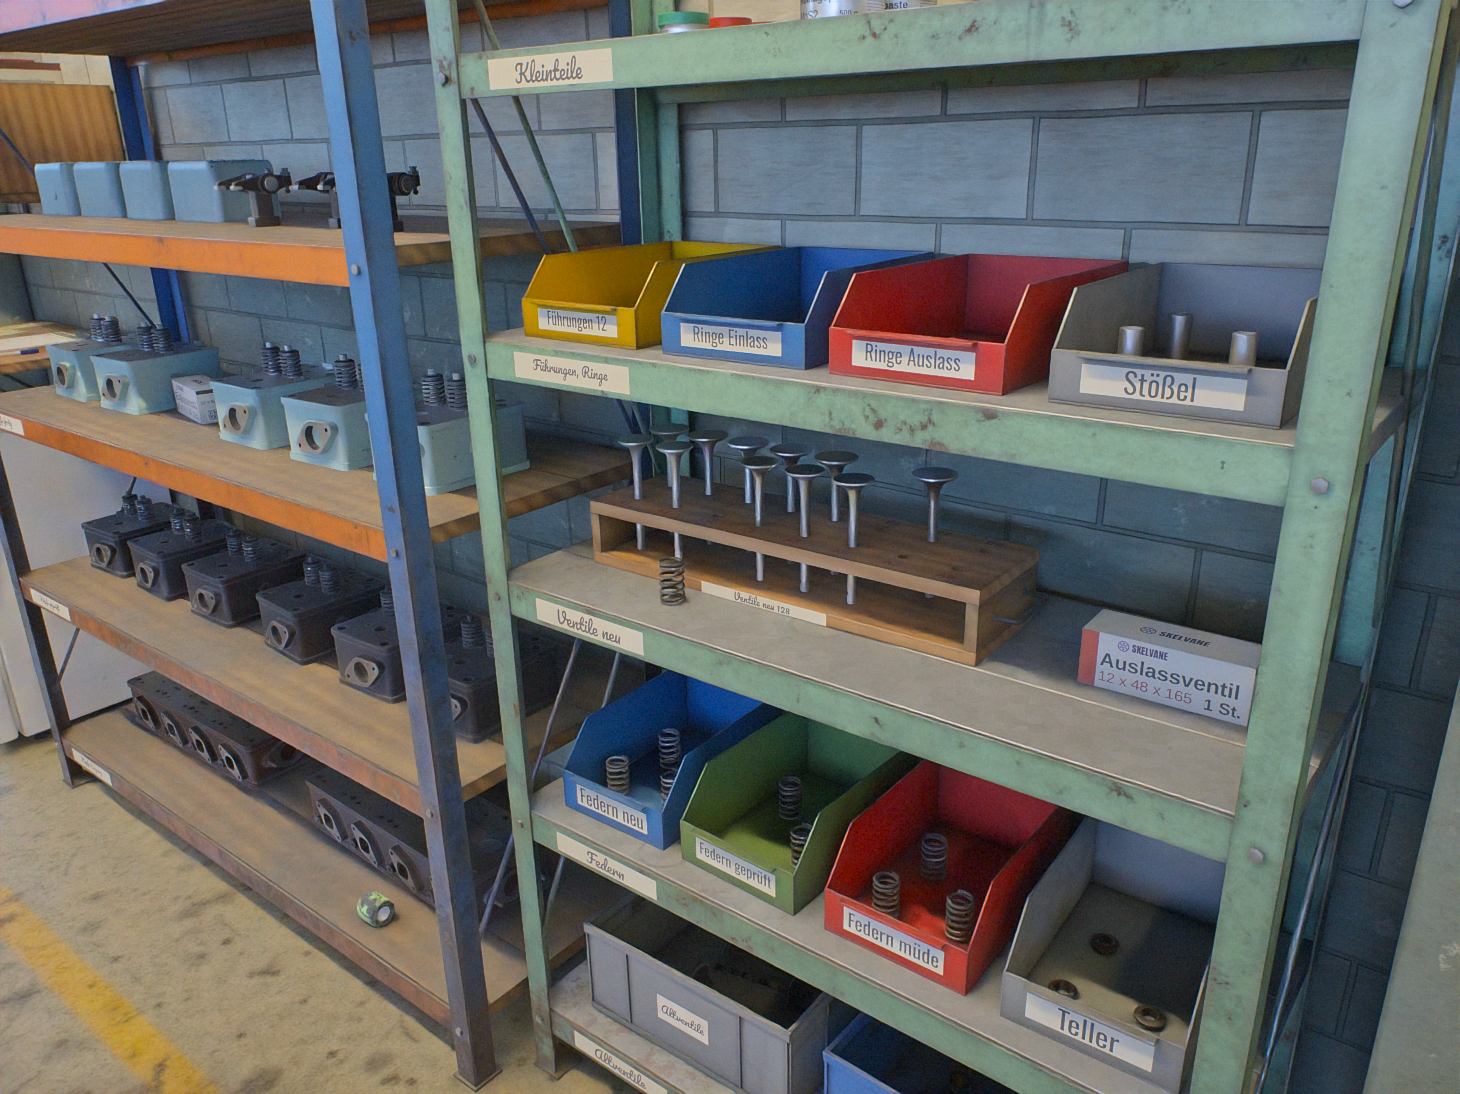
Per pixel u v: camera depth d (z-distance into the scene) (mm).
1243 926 999
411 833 2102
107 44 2266
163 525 2591
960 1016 1272
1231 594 1343
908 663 1282
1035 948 1330
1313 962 1349
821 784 1733
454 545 2333
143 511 2582
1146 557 1396
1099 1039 1197
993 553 1344
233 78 2348
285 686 2011
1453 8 798
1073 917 1425
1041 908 1317
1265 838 962
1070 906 1427
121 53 2461
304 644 2082
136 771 2547
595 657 2101
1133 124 1259
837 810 1472
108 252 1806
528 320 1437
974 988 1314
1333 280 808
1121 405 982
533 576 1568
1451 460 1159
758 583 1477
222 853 2255
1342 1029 1413
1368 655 1216
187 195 2004
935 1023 1279
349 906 2074
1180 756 1077
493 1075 1857
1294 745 924
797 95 1486
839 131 1494
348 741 1818
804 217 1567
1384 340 819
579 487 1749
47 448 2820
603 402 1929
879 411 1088
